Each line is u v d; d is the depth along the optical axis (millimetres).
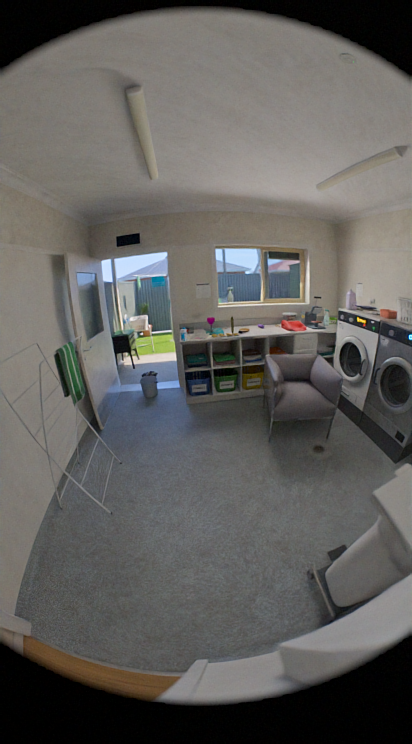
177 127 875
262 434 2228
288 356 2398
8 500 806
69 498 1419
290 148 1068
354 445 1791
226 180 1802
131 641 352
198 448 2109
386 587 228
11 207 954
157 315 7109
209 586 801
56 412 1720
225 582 822
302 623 412
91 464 1863
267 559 945
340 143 809
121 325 4642
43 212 1413
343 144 807
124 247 2690
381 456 1531
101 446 2138
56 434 1646
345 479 1434
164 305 7032
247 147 1142
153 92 498
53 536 1012
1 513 689
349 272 2780
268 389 2137
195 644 379
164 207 2511
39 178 1030
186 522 1304
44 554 827
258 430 2301
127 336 4119
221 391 2948
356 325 2008
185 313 3095
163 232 2692
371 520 964
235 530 1209
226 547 1082
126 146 1012
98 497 1484
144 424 2541
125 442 2218
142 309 6635
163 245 2754
